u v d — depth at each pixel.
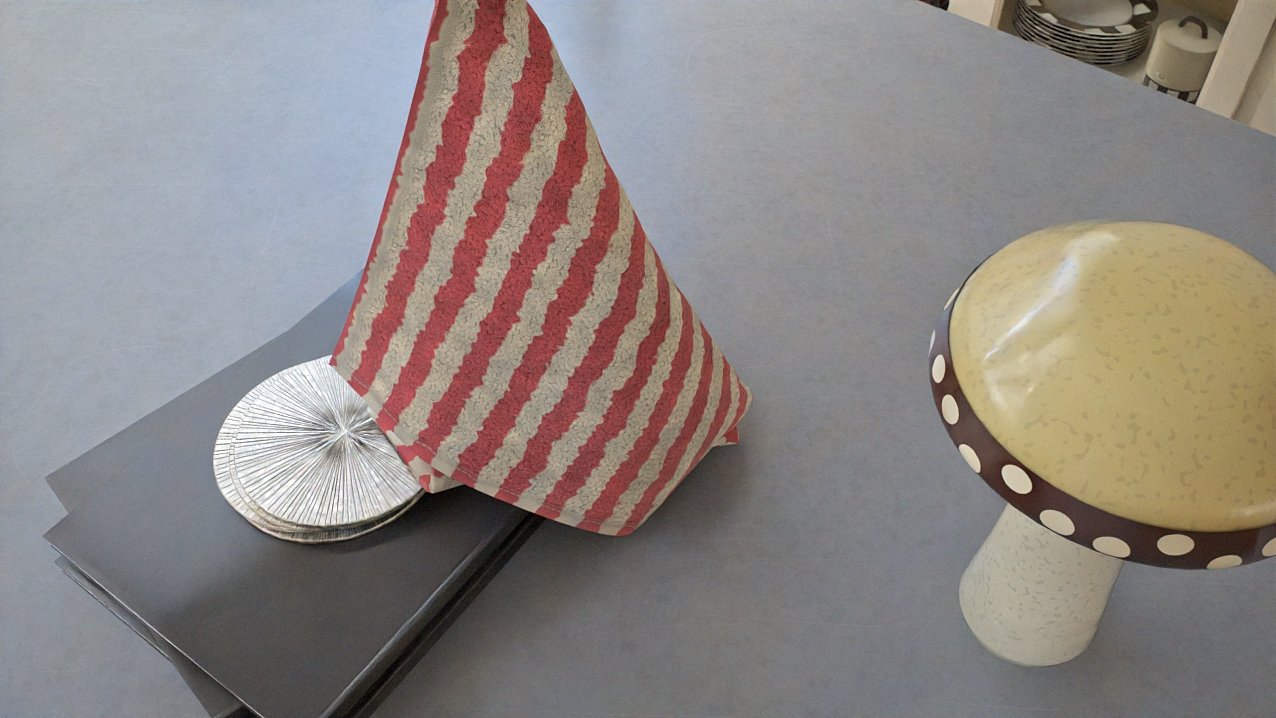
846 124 0.705
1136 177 0.666
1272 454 0.299
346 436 0.488
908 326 0.583
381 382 0.450
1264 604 0.466
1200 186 0.660
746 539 0.495
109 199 0.668
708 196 0.657
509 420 0.439
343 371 0.459
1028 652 0.439
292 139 0.705
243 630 0.437
